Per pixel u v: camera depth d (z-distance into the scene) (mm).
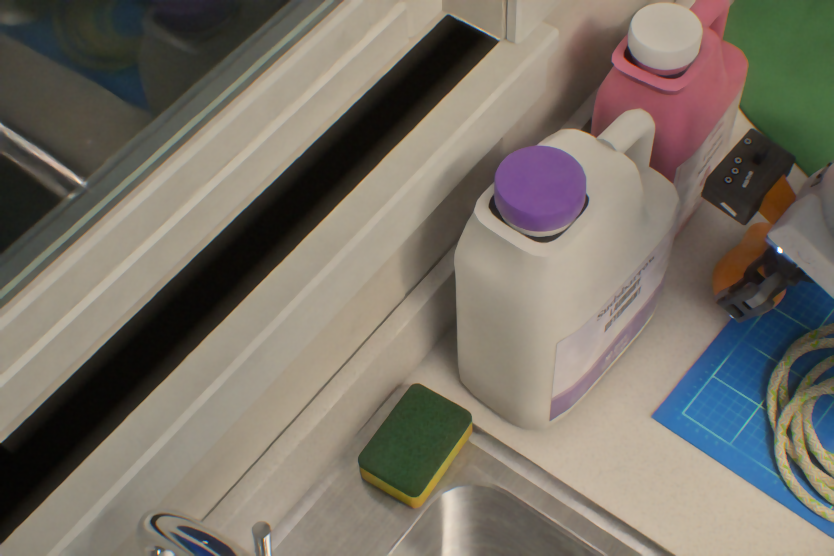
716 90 1098
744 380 1148
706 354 1165
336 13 912
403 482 1066
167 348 856
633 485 1095
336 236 905
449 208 1095
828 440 1110
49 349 817
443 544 1172
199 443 895
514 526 1130
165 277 889
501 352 1037
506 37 1013
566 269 940
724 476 1097
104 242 812
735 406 1133
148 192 826
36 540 779
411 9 988
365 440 1125
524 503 1088
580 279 956
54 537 779
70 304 815
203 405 836
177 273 891
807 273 969
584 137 1000
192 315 870
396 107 974
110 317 857
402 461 1078
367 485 1101
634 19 1042
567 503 1084
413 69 997
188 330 863
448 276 1120
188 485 947
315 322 953
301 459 1051
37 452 814
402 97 980
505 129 1071
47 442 817
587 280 965
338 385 1059
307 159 947
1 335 772
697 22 1038
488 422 1135
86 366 850
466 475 1103
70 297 811
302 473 1068
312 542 1072
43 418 828
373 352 1076
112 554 902
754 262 1090
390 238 989
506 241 932
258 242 904
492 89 982
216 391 841
